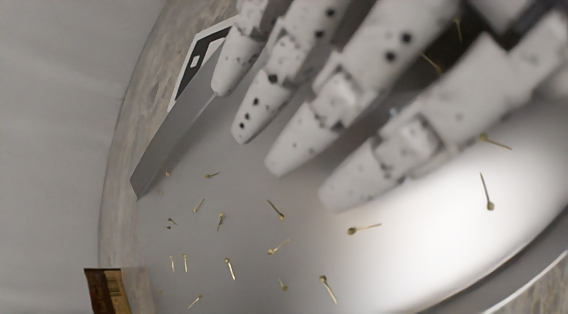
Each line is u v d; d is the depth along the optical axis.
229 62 0.074
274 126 0.117
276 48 0.060
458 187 0.061
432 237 0.063
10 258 0.202
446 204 0.063
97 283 0.204
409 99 0.078
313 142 0.062
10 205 0.219
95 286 0.198
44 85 0.262
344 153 0.091
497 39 0.055
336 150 0.093
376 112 0.085
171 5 0.366
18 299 0.194
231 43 0.070
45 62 0.247
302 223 0.096
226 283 0.116
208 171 0.144
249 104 0.075
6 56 0.170
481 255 0.051
